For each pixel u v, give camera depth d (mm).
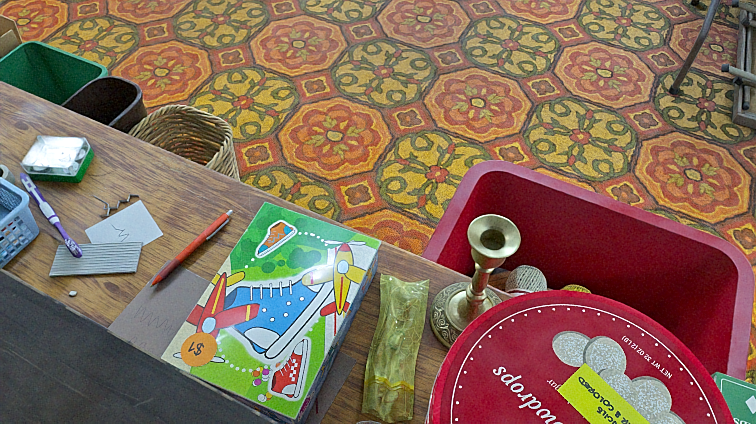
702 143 1693
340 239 619
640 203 1551
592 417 426
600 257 1048
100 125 812
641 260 1006
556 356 456
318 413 564
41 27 2031
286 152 1657
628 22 2068
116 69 1885
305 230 626
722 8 2135
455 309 613
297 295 576
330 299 573
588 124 1738
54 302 198
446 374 447
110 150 782
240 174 1605
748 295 860
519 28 2036
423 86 1838
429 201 1550
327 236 621
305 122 1734
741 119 1723
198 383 181
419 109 1772
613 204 966
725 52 1967
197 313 561
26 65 1534
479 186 1021
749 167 1636
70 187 741
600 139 1699
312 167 1622
